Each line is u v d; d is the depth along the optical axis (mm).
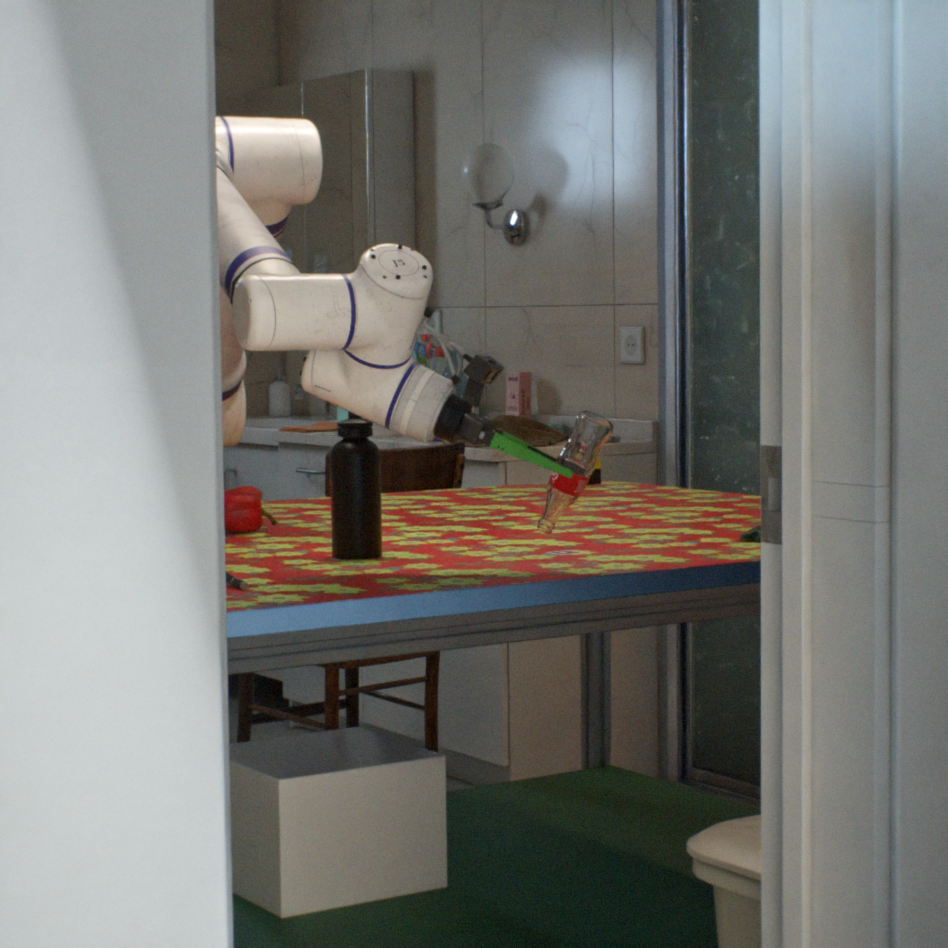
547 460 2765
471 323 5889
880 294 1816
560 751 5085
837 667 1878
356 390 2791
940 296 1841
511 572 2797
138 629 491
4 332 469
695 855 2356
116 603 488
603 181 5334
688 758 5185
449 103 5927
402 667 5368
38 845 481
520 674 5006
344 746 3492
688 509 3660
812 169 1873
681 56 5101
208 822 505
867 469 1833
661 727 5246
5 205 468
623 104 5247
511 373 5597
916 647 1849
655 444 5195
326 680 4422
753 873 2268
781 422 1925
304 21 6617
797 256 1877
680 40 5101
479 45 5783
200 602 500
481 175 5542
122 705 490
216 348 519
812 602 1902
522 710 5016
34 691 478
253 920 3252
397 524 3459
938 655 1865
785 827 1931
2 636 473
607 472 5117
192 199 493
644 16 5157
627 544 3119
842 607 1869
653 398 5205
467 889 3413
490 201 5575
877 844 1852
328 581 2726
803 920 1919
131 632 491
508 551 3045
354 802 3322
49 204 473
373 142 6020
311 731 5905
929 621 1856
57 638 480
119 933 493
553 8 5479
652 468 5194
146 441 490
